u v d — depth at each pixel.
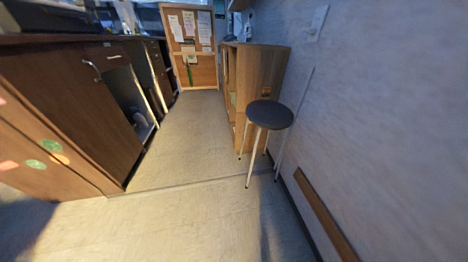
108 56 0.727
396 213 0.286
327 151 0.488
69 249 0.557
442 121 0.209
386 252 0.309
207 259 0.576
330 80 0.445
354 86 0.365
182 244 0.615
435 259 0.224
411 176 0.257
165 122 1.506
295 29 0.603
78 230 0.620
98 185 0.701
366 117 0.340
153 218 0.698
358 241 0.384
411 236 0.260
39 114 0.408
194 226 0.682
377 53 0.299
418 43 0.228
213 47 2.003
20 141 0.437
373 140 0.328
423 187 0.239
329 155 0.480
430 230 0.231
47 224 0.625
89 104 0.596
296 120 0.674
